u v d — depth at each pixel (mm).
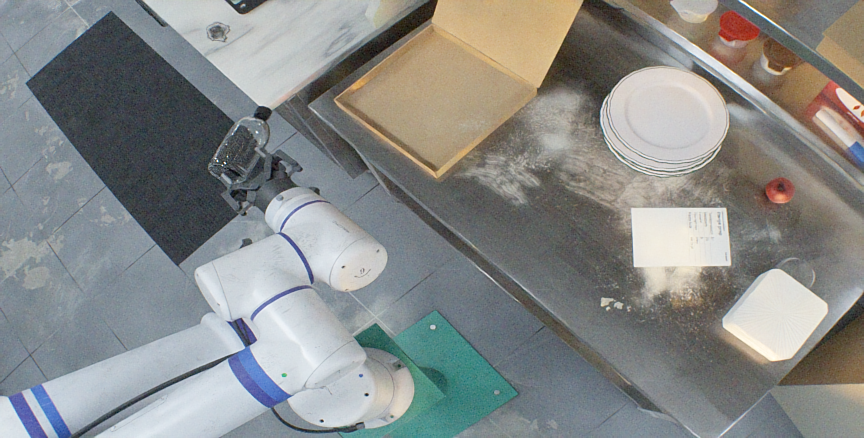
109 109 2735
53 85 2840
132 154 2640
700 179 1412
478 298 2277
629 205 1416
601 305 1356
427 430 2144
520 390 2161
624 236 1396
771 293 1244
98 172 2641
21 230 2616
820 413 1702
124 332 2403
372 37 1660
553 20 1340
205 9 1744
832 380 1551
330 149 2012
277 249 922
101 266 2503
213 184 2542
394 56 1578
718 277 1341
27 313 2486
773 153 1407
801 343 1202
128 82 2766
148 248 2498
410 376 1353
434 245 2355
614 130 1380
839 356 1738
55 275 2521
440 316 2261
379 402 1151
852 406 1460
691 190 1407
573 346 2011
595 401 2115
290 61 1642
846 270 1301
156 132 2657
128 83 2765
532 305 2068
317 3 1693
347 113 1572
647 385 1293
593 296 1366
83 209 2598
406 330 2261
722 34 1010
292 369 850
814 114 994
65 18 2986
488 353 2214
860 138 970
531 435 2107
